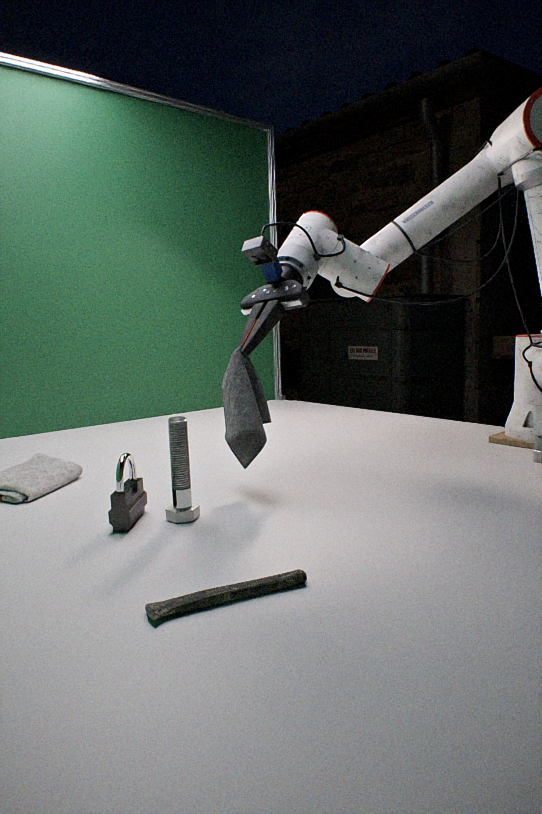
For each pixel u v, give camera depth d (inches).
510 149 34.97
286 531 25.89
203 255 64.19
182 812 10.52
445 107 114.50
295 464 38.56
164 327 61.64
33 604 19.25
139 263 58.87
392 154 127.46
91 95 53.51
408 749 12.04
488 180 39.00
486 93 109.69
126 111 56.14
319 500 30.39
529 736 12.19
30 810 10.51
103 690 14.44
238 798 10.85
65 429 55.11
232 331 68.01
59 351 53.99
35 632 17.38
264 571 21.65
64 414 54.90
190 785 11.21
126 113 56.17
